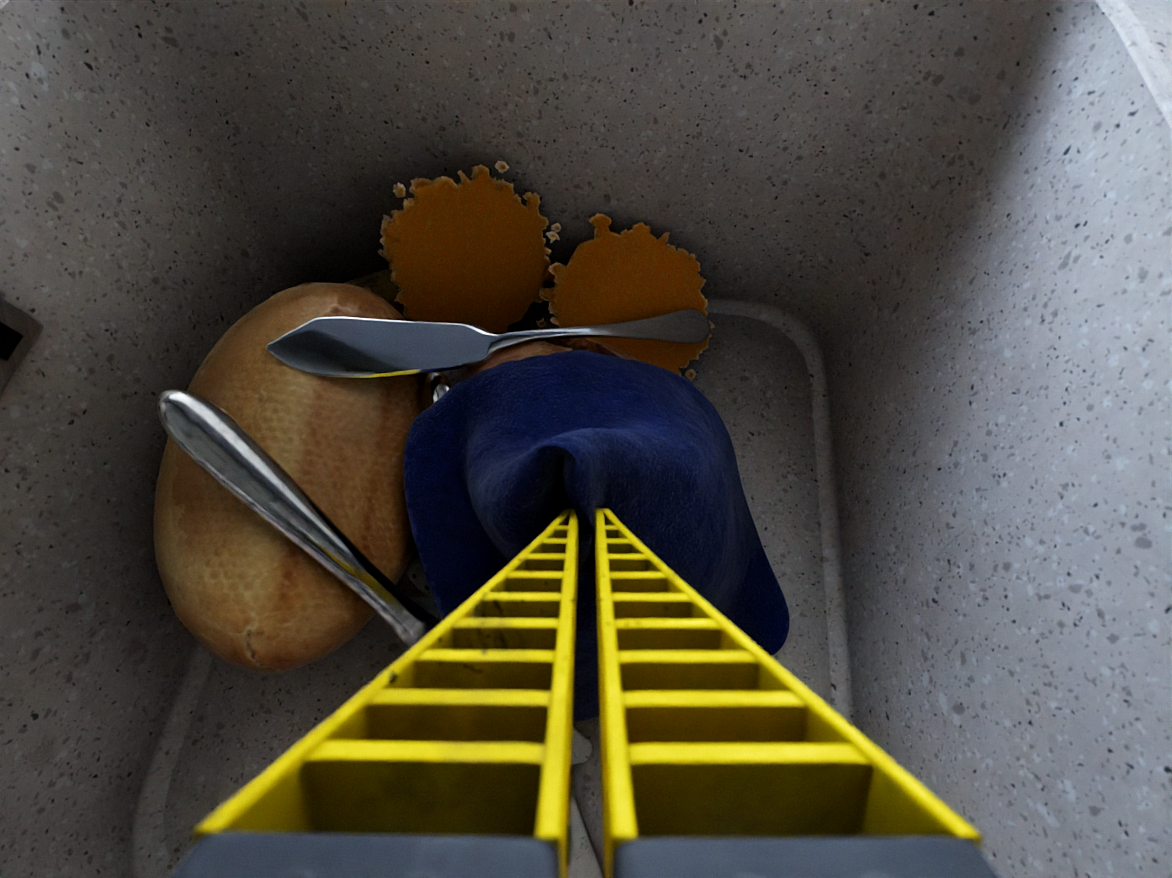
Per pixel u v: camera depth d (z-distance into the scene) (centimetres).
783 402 27.9
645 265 26.1
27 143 14.8
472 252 25.0
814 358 28.8
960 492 17.3
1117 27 13.6
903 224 21.9
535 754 5.9
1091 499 12.8
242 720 21.6
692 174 23.3
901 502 20.3
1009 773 14.0
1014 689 14.2
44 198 15.4
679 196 24.4
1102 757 11.7
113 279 17.7
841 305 26.5
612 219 26.0
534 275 27.4
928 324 20.1
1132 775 11.0
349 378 19.3
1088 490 12.9
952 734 16.2
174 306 20.1
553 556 11.5
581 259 25.7
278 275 25.7
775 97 19.9
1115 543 12.1
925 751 17.2
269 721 21.6
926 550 18.5
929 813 5.1
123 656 19.1
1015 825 13.6
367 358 19.3
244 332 18.6
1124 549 11.9
